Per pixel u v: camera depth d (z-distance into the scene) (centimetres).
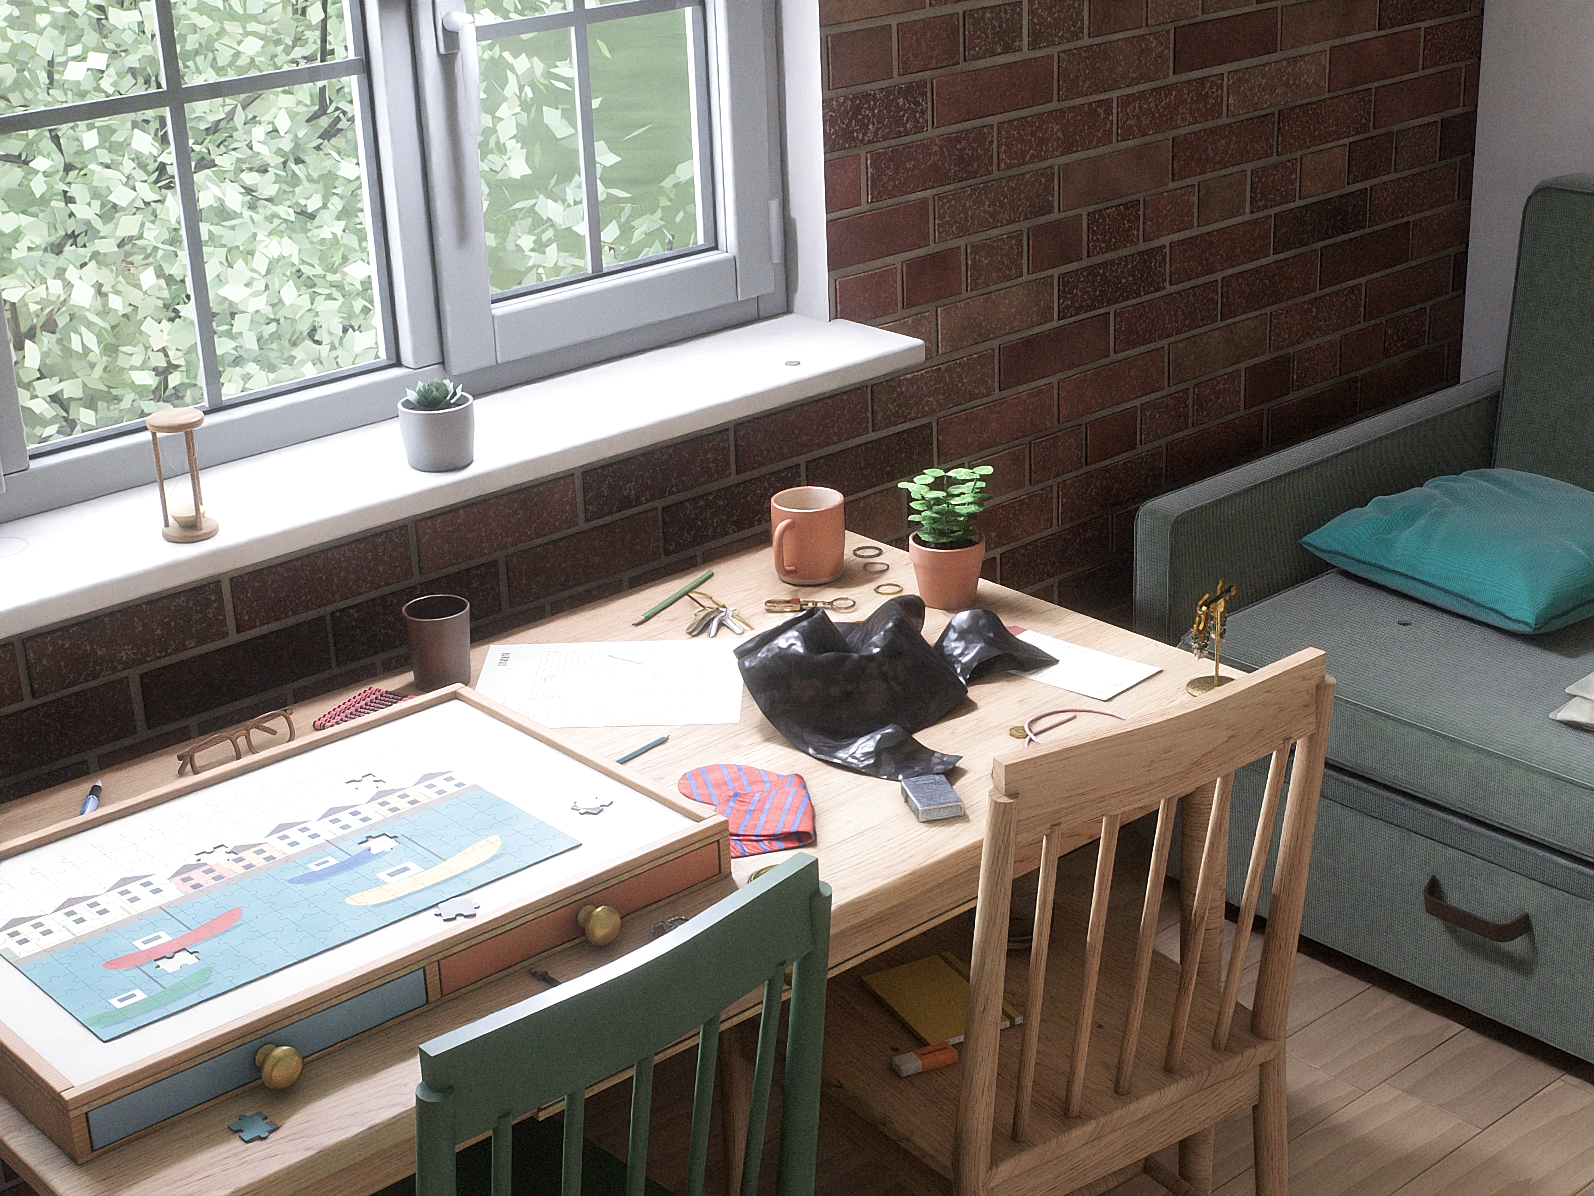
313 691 273.6
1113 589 363.5
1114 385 351.6
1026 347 337.1
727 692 252.2
